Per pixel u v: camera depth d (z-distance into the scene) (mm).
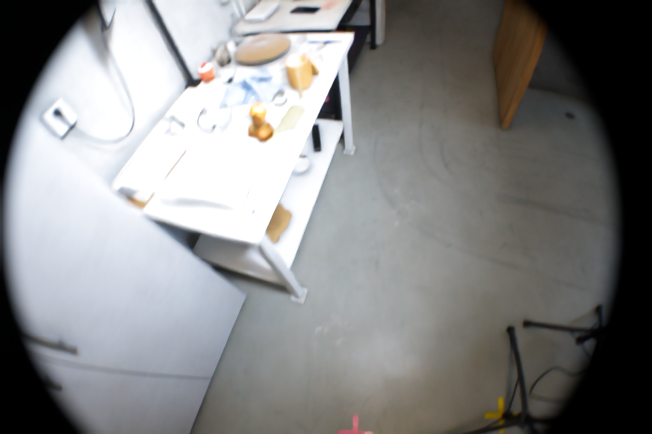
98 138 890
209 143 872
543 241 1273
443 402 1028
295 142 871
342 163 1743
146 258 721
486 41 2217
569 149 1512
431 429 987
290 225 1312
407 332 1190
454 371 1078
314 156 1513
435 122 1792
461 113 1799
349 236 1476
